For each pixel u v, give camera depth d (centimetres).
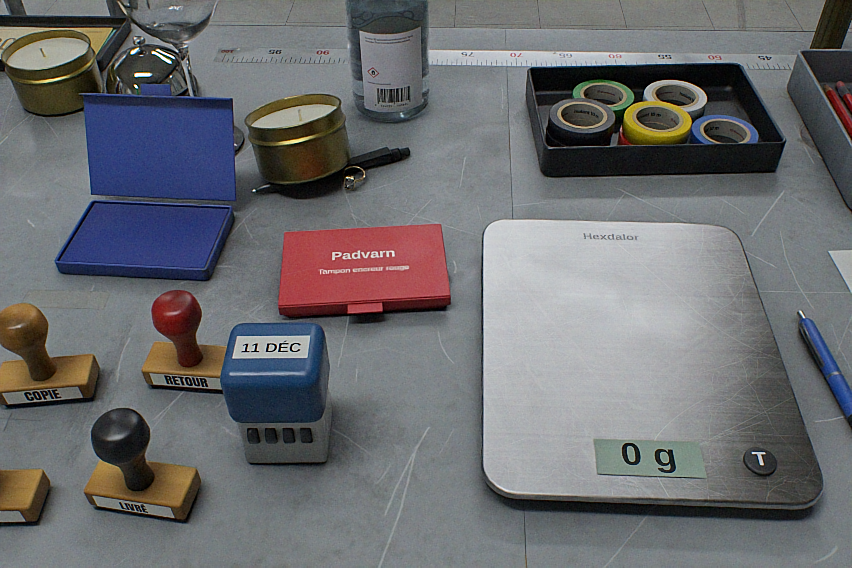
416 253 59.9
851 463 48.1
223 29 89.1
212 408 51.7
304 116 67.4
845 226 63.6
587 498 44.8
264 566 43.9
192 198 65.1
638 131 67.6
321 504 46.6
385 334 56.1
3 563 44.3
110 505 45.7
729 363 51.4
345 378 53.3
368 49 70.1
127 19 88.1
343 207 66.3
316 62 83.4
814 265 60.5
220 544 44.9
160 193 65.2
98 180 65.3
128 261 60.3
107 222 63.6
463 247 62.5
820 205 65.6
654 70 76.6
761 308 54.8
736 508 46.0
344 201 66.8
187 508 45.5
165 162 64.5
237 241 63.4
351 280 57.9
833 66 76.8
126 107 63.6
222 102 62.8
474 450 49.1
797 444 46.9
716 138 71.9
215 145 63.8
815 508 46.0
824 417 50.5
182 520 46.0
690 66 76.3
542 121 74.3
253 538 45.1
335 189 68.0
